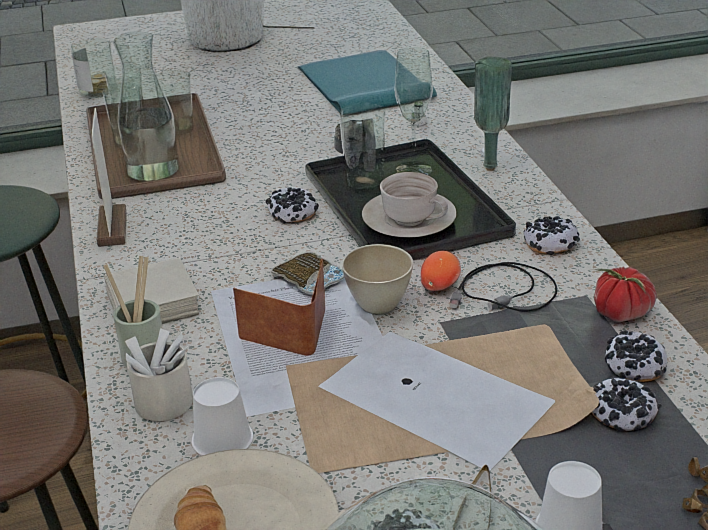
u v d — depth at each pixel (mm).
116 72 2343
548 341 1470
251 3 2383
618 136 3235
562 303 1554
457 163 1931
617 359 1399
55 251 2957
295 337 1461
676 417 1340
